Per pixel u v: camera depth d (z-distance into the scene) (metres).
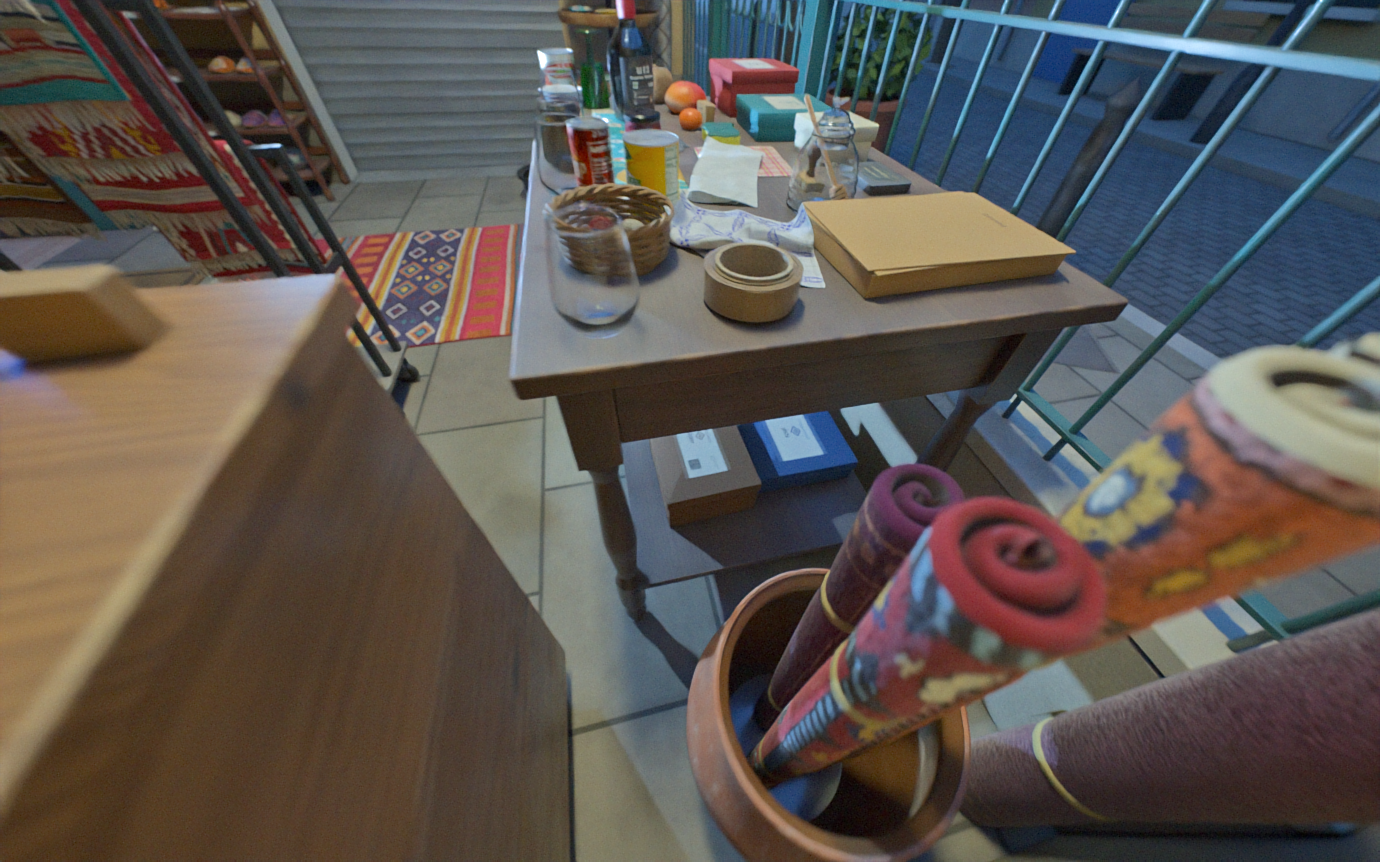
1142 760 0.461
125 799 0.150
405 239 2.288
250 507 0.202
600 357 0.419
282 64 2.369
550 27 2.688
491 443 1.357
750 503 0.980
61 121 0.808
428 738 0.342
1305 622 0.486
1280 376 0.167
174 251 2.138
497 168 3.105
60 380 0.220
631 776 0.813
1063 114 0.650
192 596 0.171
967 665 0.196
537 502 1.216
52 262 2.032
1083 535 0.216
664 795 0.796
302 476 0.253
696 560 0.911
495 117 2.955
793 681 0.591
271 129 2.338
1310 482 0.141
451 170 3.049
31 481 0.179
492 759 0.455
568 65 1.021
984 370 0.635
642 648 0.965
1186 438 0.170
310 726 0.232
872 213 0.595
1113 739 0.492
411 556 0.358
